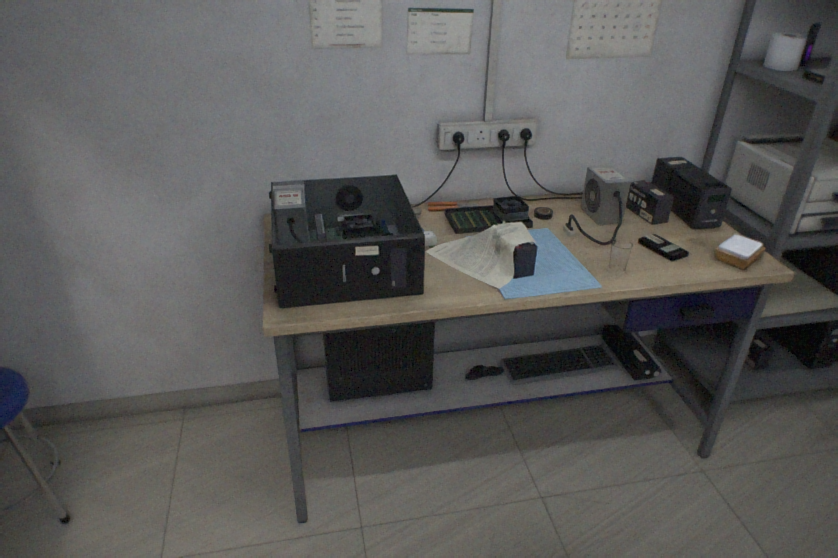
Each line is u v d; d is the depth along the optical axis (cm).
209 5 172.0
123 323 217.1
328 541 192.9
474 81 198.3
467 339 252.7
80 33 169.1
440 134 201.5
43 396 225.6
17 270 199.6
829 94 174.9
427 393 227.6
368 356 214.0
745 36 208.9
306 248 151.9
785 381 243.1
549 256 184.7
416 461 220.8
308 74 186.8
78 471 214.3
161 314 218.3
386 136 201.7
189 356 229.6
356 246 154.5
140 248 204.2
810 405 249.2
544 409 244.5
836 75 172.1
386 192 194.3
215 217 204.0
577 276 175.2
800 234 205.4
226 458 220.4
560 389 230.7
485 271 176.6
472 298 165.3
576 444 229.1
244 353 233.9
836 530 199.6
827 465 222.7
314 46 183.0
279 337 159.7
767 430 237.0
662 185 216.7
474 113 203.8
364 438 229.7
